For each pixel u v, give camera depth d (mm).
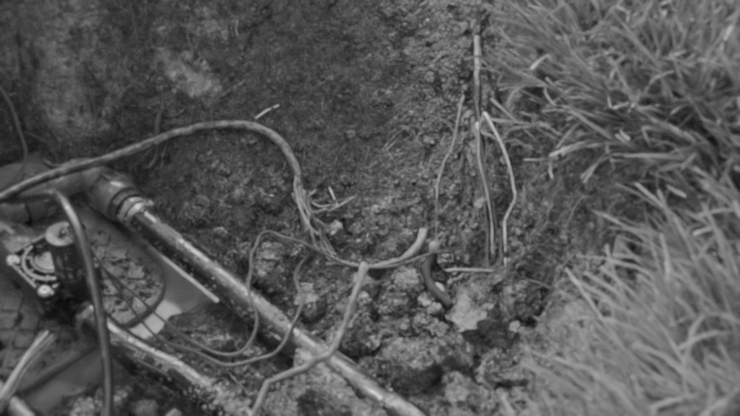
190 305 1067
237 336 1019
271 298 1050
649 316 770
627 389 600
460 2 1069
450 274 1015
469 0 1063
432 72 1088
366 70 1135
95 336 973
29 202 1026
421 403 906
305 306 1008
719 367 664
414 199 1064
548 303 914
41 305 977
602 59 908
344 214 1100
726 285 724
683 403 642
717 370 650
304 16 1156
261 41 1161
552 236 922
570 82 887
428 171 1074
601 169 869
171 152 1198
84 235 909
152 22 1146
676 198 821
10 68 1177
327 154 1145
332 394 890
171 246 1058
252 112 1168
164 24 1145
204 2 1152
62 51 1153
